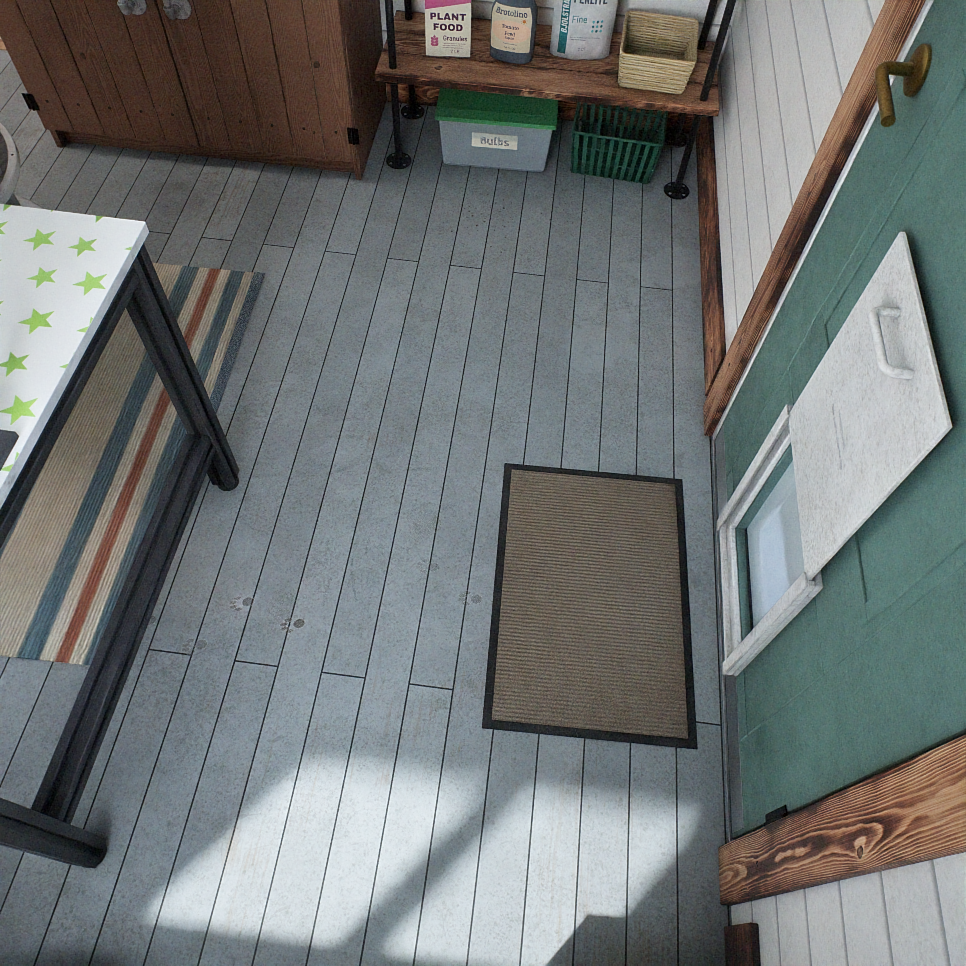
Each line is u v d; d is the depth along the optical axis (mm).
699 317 2133
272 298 2119
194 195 2327
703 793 1484
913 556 921
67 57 2142
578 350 2057
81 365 1128
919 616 892
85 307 1120
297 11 1960
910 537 933
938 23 1020
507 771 1494
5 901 1353
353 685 1571
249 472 1826
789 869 1109
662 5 2259
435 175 2412
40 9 2038
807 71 1530
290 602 1660
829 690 1101
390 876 1393
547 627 1643
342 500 1795
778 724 1274
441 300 2135
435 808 1455
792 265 1456
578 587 1694
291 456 1853
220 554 1713
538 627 1643
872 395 1029
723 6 2242
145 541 1475
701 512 1809
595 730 1537
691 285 2197
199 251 2204
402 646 1617
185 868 1389
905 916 844
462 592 1685
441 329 2080
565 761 1507
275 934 1340
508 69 2201
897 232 1064
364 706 1549
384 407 1938
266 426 1896
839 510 1087
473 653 1614
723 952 1348
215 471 1742
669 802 1474
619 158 2357
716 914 1378
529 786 1481
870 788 911
